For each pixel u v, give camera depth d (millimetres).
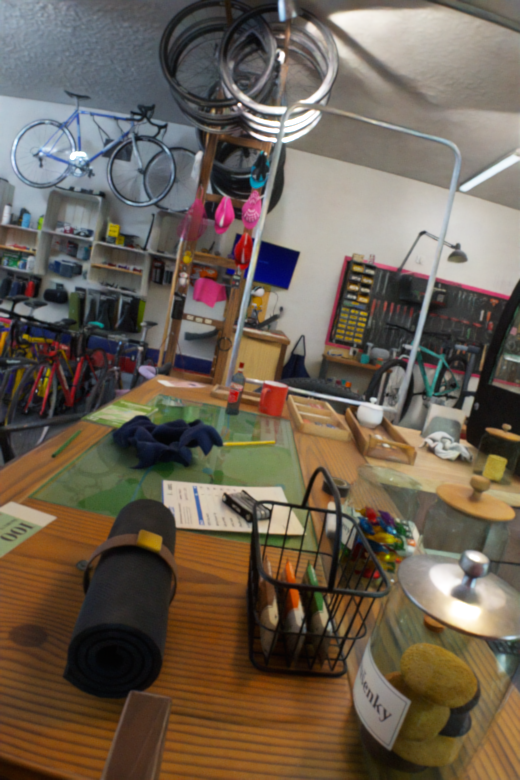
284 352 3009
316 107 1497
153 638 295
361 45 2463
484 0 1834
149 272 4448
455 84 2632
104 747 257
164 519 454
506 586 293
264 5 2173
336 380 4536
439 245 1583
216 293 2867
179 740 278
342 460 1035
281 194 4117
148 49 2948
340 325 4512
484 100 2724
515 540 1084
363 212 4546
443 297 4430
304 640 403
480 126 3079
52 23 2707
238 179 3066
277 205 4496
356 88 2983
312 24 2210
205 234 4502
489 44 2155
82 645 284
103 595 315
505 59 2242
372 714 268
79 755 245
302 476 877
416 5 2005
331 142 4049
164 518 456
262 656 381
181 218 4416
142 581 340
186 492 683
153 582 348
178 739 278
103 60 3204
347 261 4585
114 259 4479
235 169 2886
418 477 1055
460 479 1101
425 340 4737
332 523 649
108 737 265
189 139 4364
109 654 306
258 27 2253
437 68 2511
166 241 4480
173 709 303
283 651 392
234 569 510
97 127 4298
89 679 290
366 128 3591
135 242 4478
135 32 2738
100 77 3516
